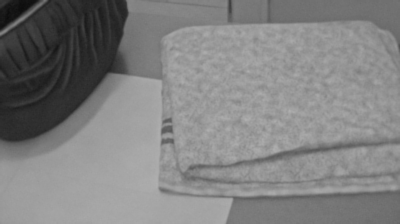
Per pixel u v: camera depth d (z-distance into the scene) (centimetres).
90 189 51.4
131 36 68.0
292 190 49.5
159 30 68.5
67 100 54.4
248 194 49.5
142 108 58.8
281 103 53.6
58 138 56.3
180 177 50.5
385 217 47.3
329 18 127.9
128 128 56.8
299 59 58.2
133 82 61.8
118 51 66.0
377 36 60.6
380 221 47.0
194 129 50.9
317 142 49.5
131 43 67.0
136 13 71.5
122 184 51.6
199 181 50.4
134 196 50.6
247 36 61.4
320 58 58.1
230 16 150.2
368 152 50.1
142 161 53.5
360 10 124.2
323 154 50.3
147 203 49.9
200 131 50.8
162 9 199.8
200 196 50.2
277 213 48.4
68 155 54.6
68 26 50.7
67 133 56.8
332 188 49.4
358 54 58.2
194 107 53.2
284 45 60.0
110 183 51.8
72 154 54.7
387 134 49.9
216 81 56.4
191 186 50.1
